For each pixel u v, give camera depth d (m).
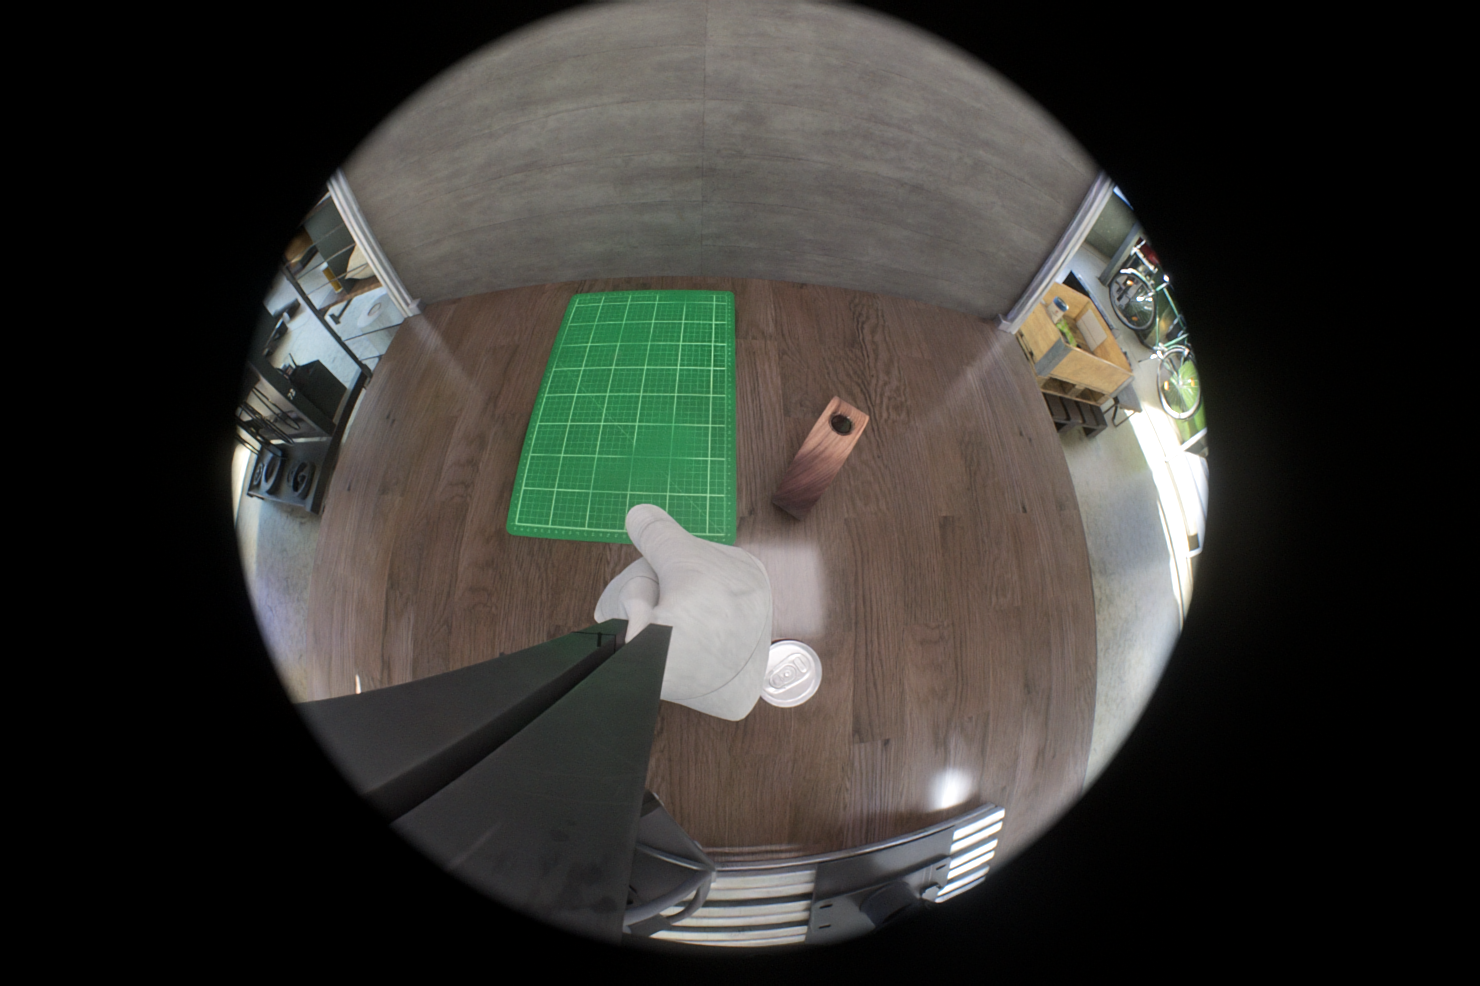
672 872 0.117
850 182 0.447
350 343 1.594
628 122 0.363
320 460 1.047
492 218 0.479
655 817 0.137
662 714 0.364
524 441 0.492
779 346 0.580
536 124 0.337
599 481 0.472
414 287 0.575
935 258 0.555
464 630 0.383
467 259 0.548
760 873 0.251
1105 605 1.090
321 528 0.410
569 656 0.061
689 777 0.332
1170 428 1.670
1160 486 1.394
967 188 0.404
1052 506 0.484
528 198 0.459
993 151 0.323
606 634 0.079
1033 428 0.548
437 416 0.509
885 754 0.342
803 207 0.502
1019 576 0.435
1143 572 1.144
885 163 0.404
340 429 1.151
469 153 0.349
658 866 0.118
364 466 0.465
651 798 0.158
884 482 0.490
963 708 0.361
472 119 0.294
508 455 0.485
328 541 0.403
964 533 0.462
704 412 0.520
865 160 0.406
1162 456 1.512
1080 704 0.336
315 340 1.648
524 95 0.285
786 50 0.256
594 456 0.486
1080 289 1.459
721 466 0.487
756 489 0.479
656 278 0.643
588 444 0.493
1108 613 1.071
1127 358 1.289
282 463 1.034
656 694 0.050
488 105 0.281
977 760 0.325
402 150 0.288
